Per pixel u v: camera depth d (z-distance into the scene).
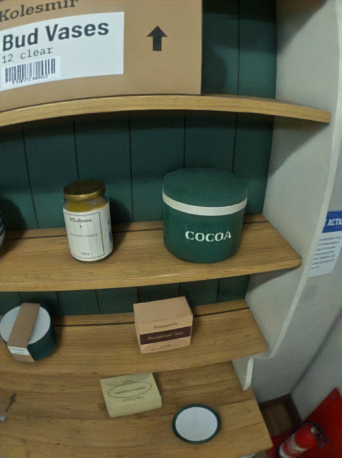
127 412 0.825
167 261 0.573
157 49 0.359
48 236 0.650
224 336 0.780
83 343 0.745
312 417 1.228
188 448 0.715
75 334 0.773
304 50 0.448
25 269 0.532
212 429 0.767
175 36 0.353
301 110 0.415
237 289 0.895
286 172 0.619
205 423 0.795
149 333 0.686
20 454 0.605
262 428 0.762
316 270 0.968
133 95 0.390
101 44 0.339
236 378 0.980
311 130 0.497
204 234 0.531
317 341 1.259
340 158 0.757
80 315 0.844
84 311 0.841
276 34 0.530
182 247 0.561
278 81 0.581
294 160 0.578
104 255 0.561
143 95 0.386
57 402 0.848
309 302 1.063
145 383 0.883
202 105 0.394
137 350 0.735
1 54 0.307
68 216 0.510
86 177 0.644
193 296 0.876
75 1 0.293
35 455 0.620
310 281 0.996
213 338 0.775
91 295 0.813
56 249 0.602
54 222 0.684
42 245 0.615
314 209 0.523
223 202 0.500
